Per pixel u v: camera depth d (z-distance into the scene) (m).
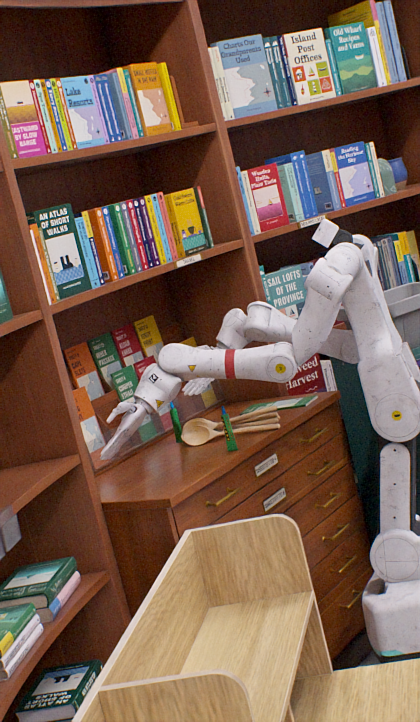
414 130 4.504
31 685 3.192
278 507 3.422
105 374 3.670
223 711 1.446
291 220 4.055
